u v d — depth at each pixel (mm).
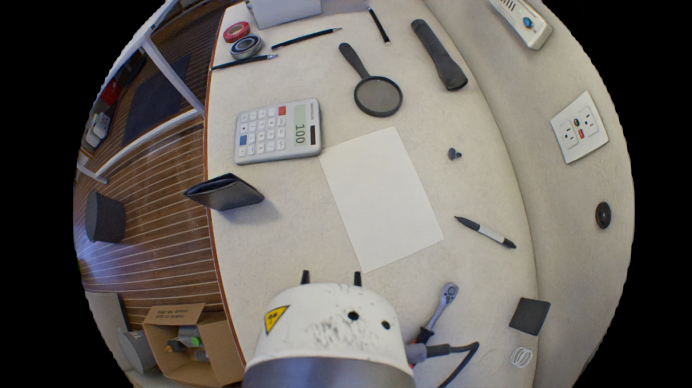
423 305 368
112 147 1211
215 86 422
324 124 410
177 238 1130
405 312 366
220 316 984
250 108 413
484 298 371
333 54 437
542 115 291
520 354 351
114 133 1232
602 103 137
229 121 409
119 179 1172
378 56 438
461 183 400
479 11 314
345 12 463
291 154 383
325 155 400
